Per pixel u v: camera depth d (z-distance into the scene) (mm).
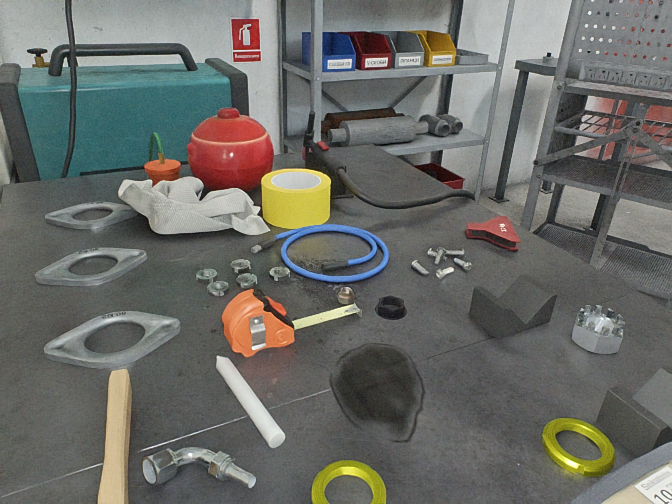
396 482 411
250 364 528
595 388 514
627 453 445
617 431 455
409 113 2889
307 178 860
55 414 462
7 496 392
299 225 804
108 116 1114
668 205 1945
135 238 761
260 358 536
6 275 661
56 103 1062
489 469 425
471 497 402
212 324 584
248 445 438
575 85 2119
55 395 482
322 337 570
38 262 692
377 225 828
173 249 736
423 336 578
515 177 3489
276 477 412
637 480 379
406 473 419
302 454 432
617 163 2346
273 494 399
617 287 684
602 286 685
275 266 703
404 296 648
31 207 844
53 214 806
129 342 552
